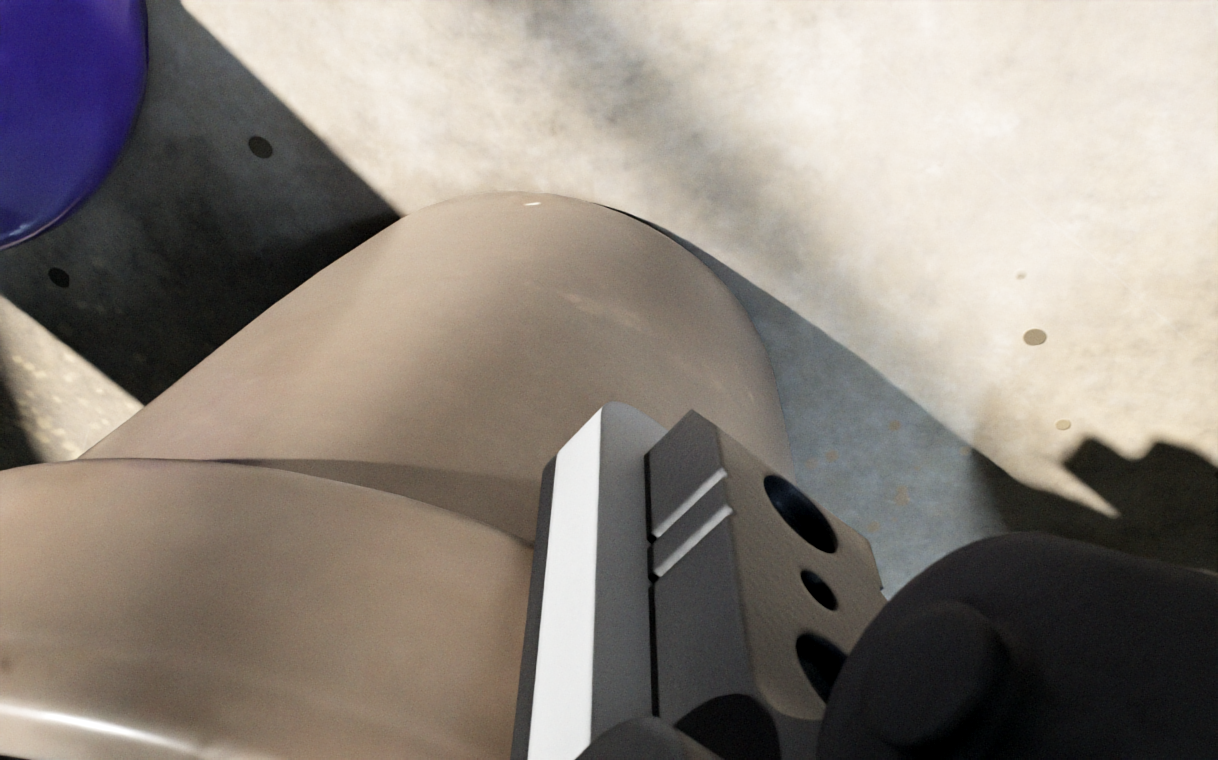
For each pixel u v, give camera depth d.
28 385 0.209
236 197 0.172
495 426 0.106
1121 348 0.156
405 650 0.077
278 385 0.111
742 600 0.063
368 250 0.144
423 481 0.097
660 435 0.091
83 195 0.169
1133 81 0.133
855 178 0.149
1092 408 0.163
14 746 0.073
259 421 0.104
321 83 0.156
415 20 0.147
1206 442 0.163
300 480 0.086
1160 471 0.168
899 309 0.160
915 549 0.188
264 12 0.151
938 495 0.180
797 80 0.142
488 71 0.150
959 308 0.158
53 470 0.090
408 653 0.076
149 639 0.075
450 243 0.139
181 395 0.117
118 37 0.150
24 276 0.191
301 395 0.108
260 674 0.073
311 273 0.178
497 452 0.103
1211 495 0.169
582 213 0.151
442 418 0.105
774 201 0.153
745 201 0.154
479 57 0.149
